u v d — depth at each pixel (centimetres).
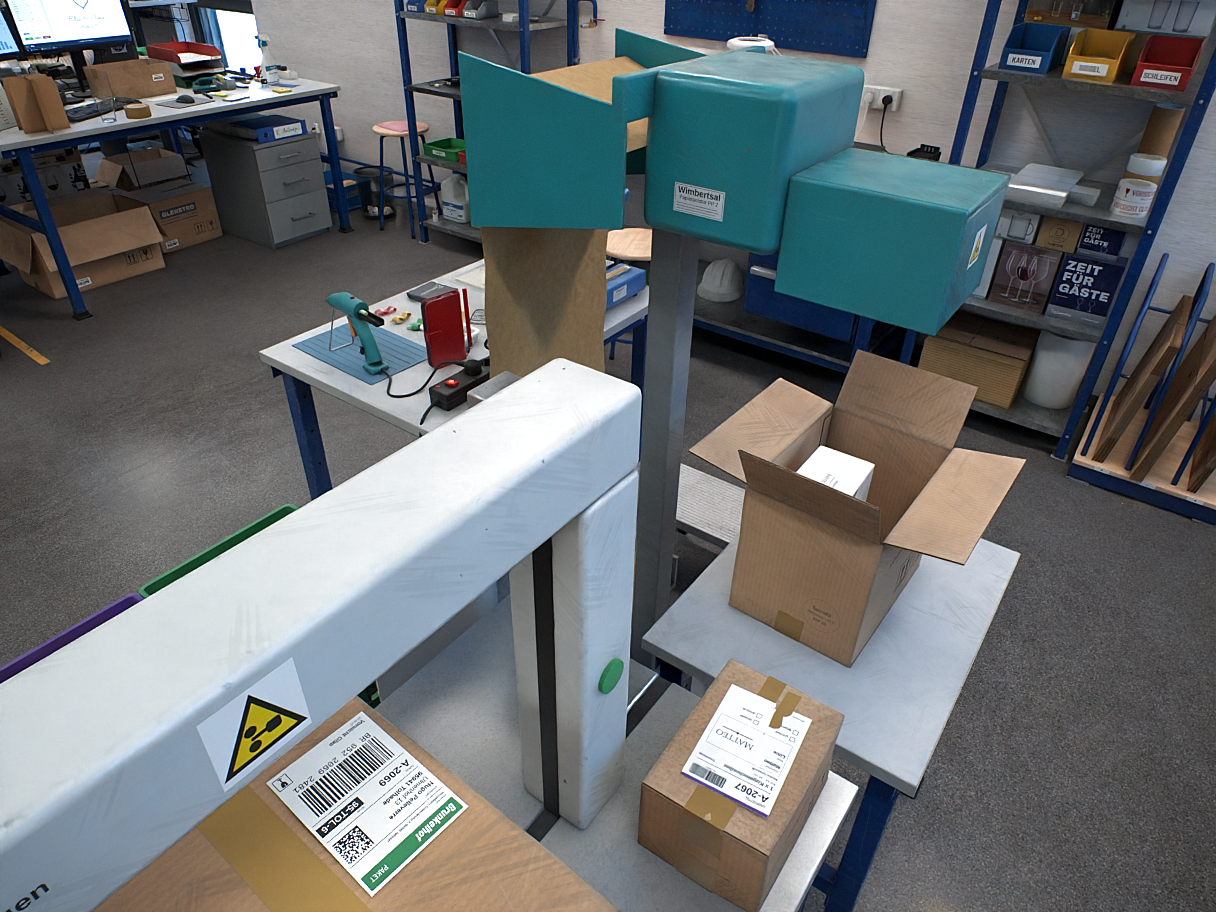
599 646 82.1
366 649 51.8
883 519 151.5
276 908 61.0
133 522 266.9
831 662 131.5
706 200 111.0
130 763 39.8
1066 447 307.1
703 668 129.9
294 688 47.5
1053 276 289.6
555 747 91.7
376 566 50.8
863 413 144.8
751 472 121.0
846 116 113.7
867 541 117.0
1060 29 272.5
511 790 102.4
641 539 166.7
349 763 71.4
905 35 322.4
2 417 318.1
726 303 377.1
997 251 296.8
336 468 295.0
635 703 114.8
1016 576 255.3
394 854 64.7
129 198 457.5
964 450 135.1
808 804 95.7
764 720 96.6
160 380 345.2
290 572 50.0
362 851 64.8
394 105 509.0
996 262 299.8
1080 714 211.4
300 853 64.7
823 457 137.3
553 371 72.3
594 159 110.4
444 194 476.6
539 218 121.1
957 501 122.0
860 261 104.1
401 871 63.7
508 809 100.3
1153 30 260.0
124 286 427.0
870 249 102.6
